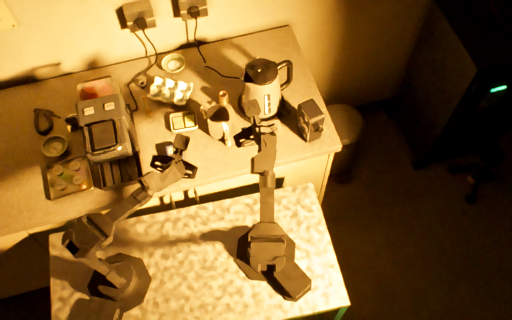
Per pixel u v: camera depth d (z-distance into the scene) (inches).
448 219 107.94
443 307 99.41
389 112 120.69
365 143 117.03
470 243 105.37
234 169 74.14
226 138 76.63
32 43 76.11
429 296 100.46
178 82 79.94
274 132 62.88
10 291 94.02
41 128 78.12
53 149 75.94
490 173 110.79
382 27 95.09
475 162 114.17
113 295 66.44
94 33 77.66
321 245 72.33
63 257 72.25
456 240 105.73
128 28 78.63
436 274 102.48
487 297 100.14
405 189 111.40
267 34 86.06
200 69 82.85
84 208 71.71
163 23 79.67
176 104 78.55
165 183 60.18
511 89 92.58
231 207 75.35
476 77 85.22
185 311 68.38
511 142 116.39
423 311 99.13
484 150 102.07
